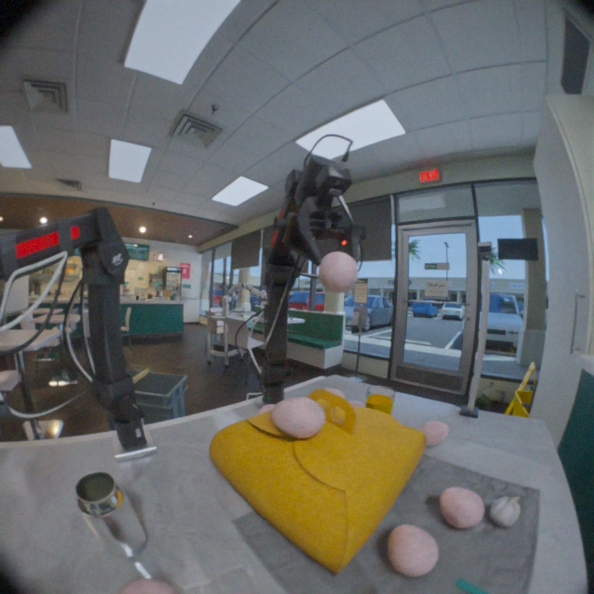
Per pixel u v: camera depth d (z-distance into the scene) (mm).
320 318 3663
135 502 208
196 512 230
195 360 3297
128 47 640
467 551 145
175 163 2528
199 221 5056
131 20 436
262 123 1932
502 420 464
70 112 962
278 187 3549
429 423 431
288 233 340
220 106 1603
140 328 4314
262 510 226
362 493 203
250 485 249
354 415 311
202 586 115
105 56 621
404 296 2847
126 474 257
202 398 2063
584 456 212
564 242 575
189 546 167
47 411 179
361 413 371
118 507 131
